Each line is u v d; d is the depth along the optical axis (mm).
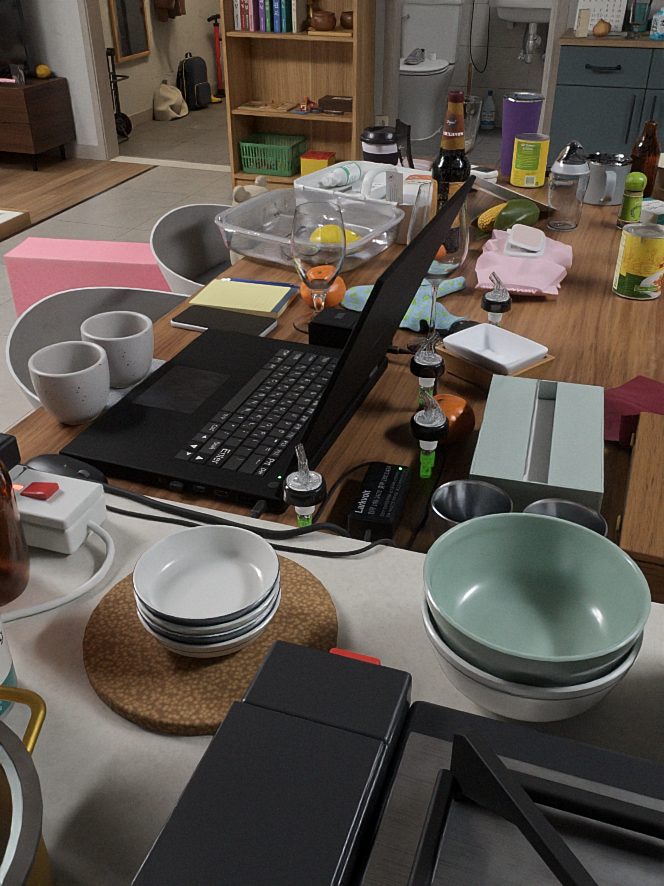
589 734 546
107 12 5488
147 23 5931
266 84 4614
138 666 582
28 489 706
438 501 806
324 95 4543
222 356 1170
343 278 1474
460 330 1261
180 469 932
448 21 5567
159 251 2028
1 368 2823
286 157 4499
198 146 5484
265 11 4217
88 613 640
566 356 1215
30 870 379
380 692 461
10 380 2751
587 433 890
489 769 380
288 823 392
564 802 405
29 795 406
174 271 2084
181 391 1084
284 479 818
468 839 404
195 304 1358
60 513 682
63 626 629
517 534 605
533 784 411
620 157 1851
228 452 959
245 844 383
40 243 2331
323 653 485
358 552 695
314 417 818
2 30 4741
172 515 744
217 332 1237
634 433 934
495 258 1414
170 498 921
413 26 5649
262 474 922
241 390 1084
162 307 1811
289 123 4679
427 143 5557
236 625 561
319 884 367
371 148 1920
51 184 4715
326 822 392
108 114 5090
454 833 407
